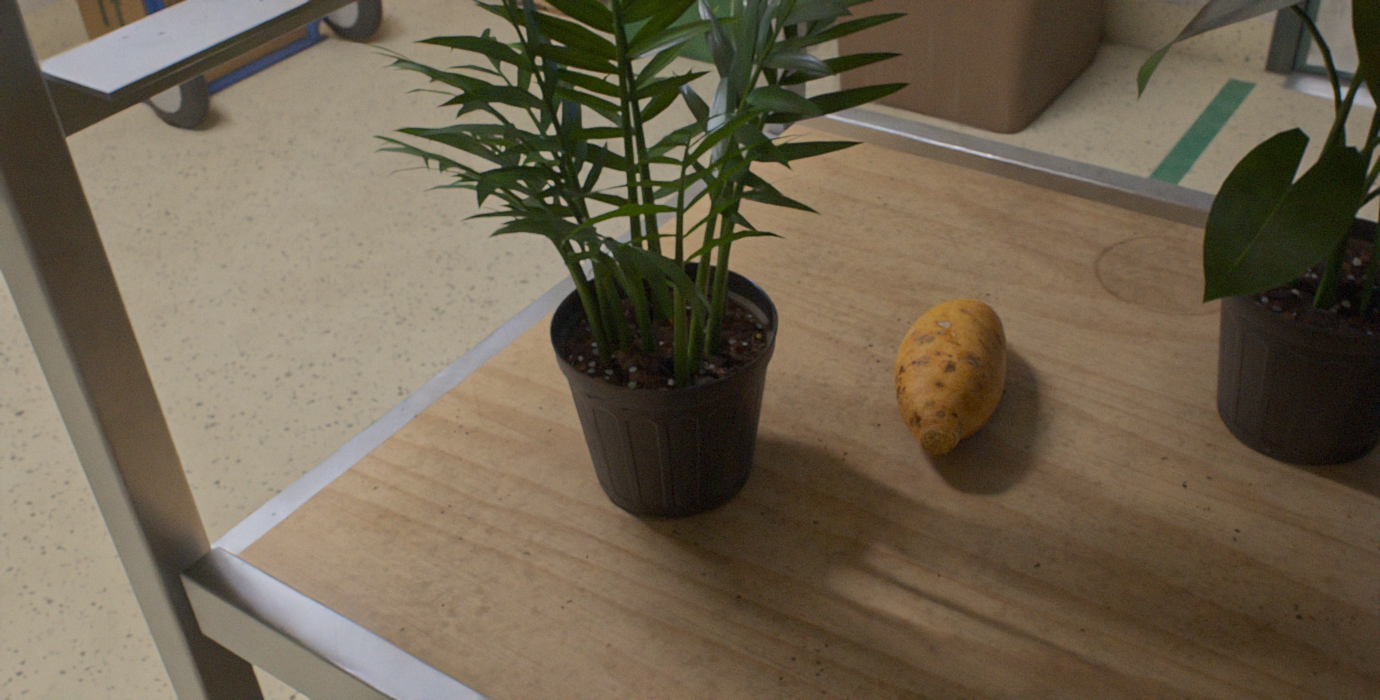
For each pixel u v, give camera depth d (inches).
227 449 71.42
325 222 90.04
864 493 25.45
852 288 30.98
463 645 22.92
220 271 85.74
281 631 22.71
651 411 23.11
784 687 21.86
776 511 25.17
